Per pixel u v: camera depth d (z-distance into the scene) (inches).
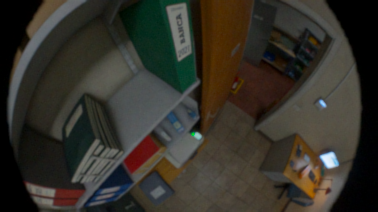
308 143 28.37
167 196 30.41
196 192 54.50
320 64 9.83
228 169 59.37
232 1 9.32
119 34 11.37
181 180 60.11
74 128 8.00
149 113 13.63
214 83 23.75
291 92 31.38
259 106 78.16
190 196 53.41
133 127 12.90
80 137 7.24
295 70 81.20
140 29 8.59
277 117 44.41
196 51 29.19
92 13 3.73
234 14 12.40
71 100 10.03
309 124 25.10
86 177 6.93
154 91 15.43
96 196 9.53
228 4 9.23
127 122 13.40
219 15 9.63
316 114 19.43
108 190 12.49
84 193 7.51
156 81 16.46
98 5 2.88
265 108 76.21
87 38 7.62
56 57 4.69
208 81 20.15
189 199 52.28
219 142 69.90
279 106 40.70
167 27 6.23
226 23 12.27
